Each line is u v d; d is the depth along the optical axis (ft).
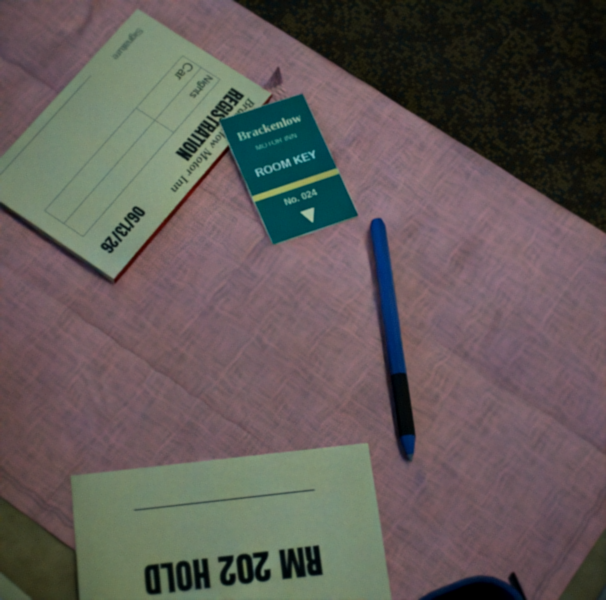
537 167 6.067
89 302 3.053
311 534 2.881
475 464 2.950
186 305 3.057
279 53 3.280
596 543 2.903
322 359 3.023
